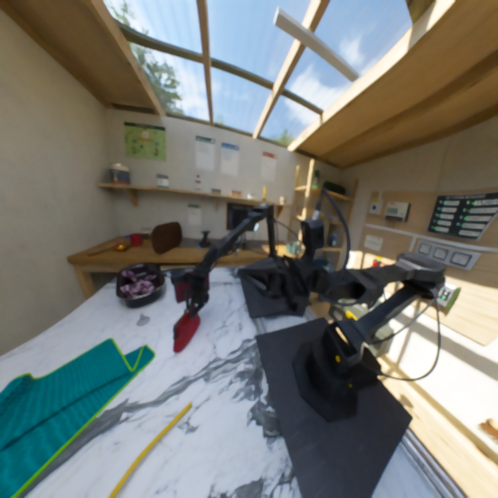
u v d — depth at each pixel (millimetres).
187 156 1255
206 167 1344
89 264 776
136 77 701
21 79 535
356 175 1724
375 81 622
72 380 253
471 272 730
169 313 544
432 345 913
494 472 648
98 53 621
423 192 1008
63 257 671
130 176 1129
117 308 504
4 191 484
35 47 577
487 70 526
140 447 201
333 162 1903
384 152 1356
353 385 316
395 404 269
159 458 195
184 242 1301
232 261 1118
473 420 735
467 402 746
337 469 183
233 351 439
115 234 1162
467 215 729
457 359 777
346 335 304
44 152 576
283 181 1677
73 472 177
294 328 506
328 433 232
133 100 956
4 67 511
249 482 188
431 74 573
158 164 1187
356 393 297
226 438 243
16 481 176
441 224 867
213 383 342
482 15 452
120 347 368
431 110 679
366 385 313
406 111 792
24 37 558
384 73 568
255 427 267
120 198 1147
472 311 722
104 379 271
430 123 831
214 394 318
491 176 681
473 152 730
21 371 266
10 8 556
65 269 682
